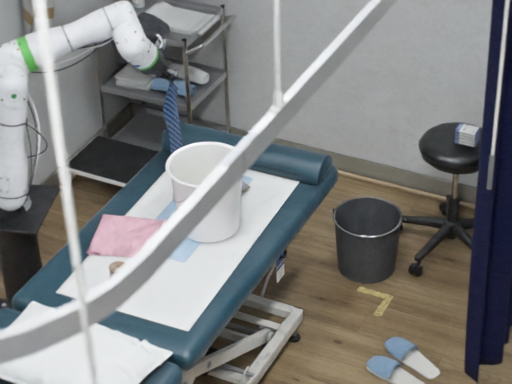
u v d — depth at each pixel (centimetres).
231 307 405.6
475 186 561.3
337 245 521.9
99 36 421.8
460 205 567.5
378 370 475.6
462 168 500.2
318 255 540.0
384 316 505.7
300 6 551.7
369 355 486.8
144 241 429.8
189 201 181.9
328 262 535.8
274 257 429.0
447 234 532.1
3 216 448.2
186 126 479.1
